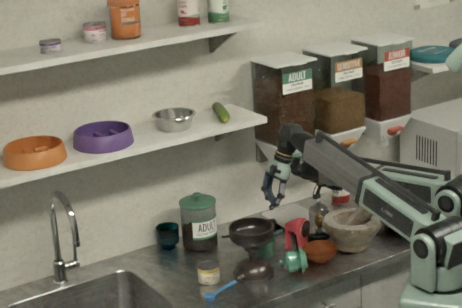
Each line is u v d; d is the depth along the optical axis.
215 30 2.951
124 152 2.880
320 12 3.469
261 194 3.532
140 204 3.244
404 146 3.792
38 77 2.917
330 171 2.730
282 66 3.171
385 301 3.207
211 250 3.237
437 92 3.920
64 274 3.042
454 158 3.552
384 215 2.565
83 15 2.948
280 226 3.403
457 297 2.414
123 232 3.234
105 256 3.219
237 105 3.366
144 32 2.978
